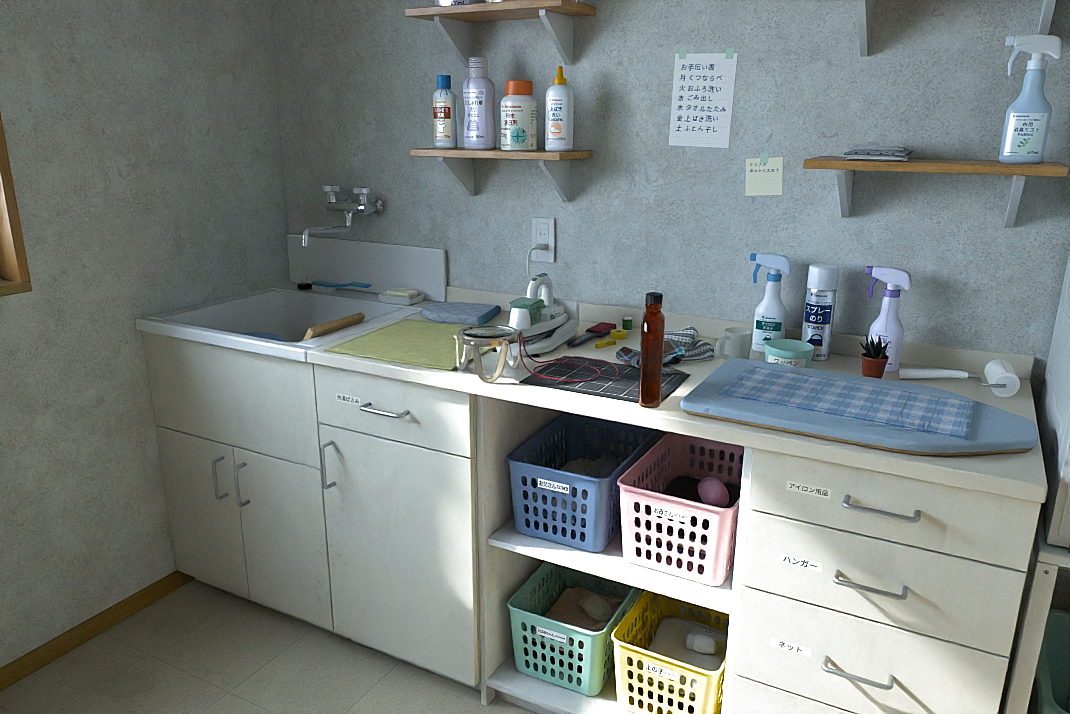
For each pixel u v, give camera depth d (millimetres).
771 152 1848
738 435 1423
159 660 2115
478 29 2125
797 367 1691
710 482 1808
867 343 1685
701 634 1923
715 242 1963
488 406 1754
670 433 1950
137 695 1987
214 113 2317
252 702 1965
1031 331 1688
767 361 1773
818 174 1811
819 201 1825
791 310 1917
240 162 2423
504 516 1896
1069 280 1518
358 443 1911
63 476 2069
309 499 2049
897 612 1386
